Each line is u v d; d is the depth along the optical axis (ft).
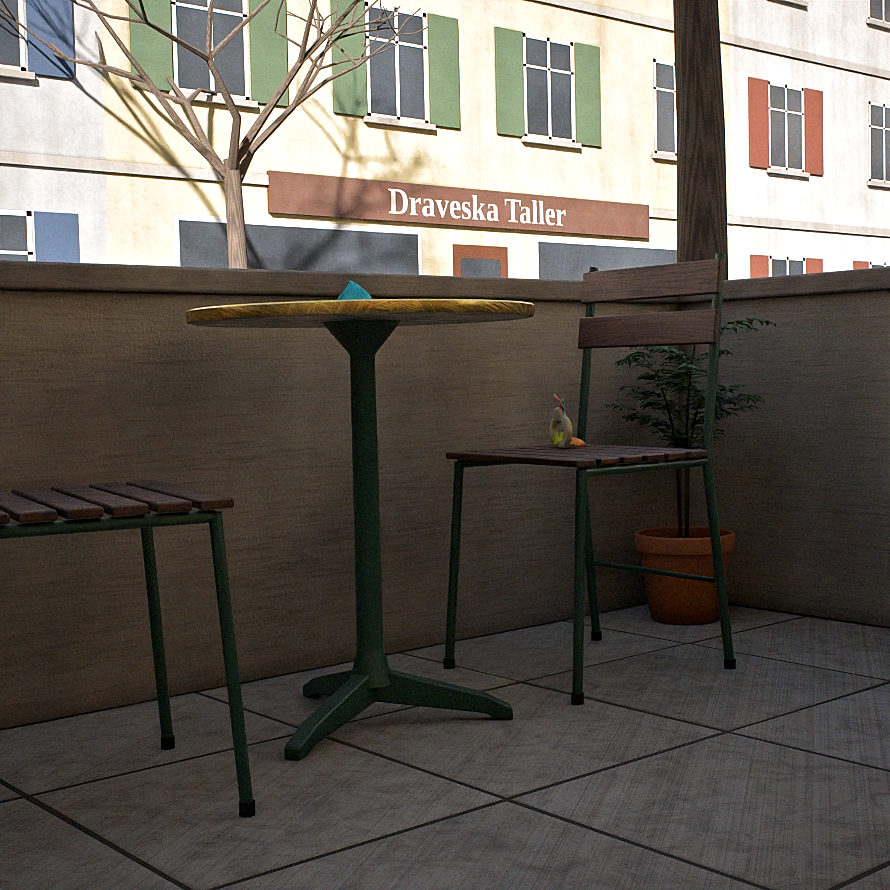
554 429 9.226
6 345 7.700
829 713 7.705
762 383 10.869
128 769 6.919
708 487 8.733
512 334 10.253
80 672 8.042
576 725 7.576
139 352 8.241
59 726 7.808
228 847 5.742
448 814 6.111
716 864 5.418
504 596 10.267
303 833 5.895
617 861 5.490
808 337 10.510
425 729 7.567
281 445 8.926
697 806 6.139
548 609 10.576
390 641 9.562
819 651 9.349
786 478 10.737
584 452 8.669
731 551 11.198
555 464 8.138
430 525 9.775
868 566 10.201
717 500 11.285
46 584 7.891
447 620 9.057
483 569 10.121
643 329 9.203
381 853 5.643
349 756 7.069
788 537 10.751
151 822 6.093
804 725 7.461
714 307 8.741
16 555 7.769
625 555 11.141
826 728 7.390
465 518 9.992
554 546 10.602
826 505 10.461
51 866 5.573
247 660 8.796
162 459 8.360
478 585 10.092
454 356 9.883
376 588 7.642
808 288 10.410
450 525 9.898
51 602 7.913
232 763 6.995
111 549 8.153
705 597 10.351
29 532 5.666
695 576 8.984
